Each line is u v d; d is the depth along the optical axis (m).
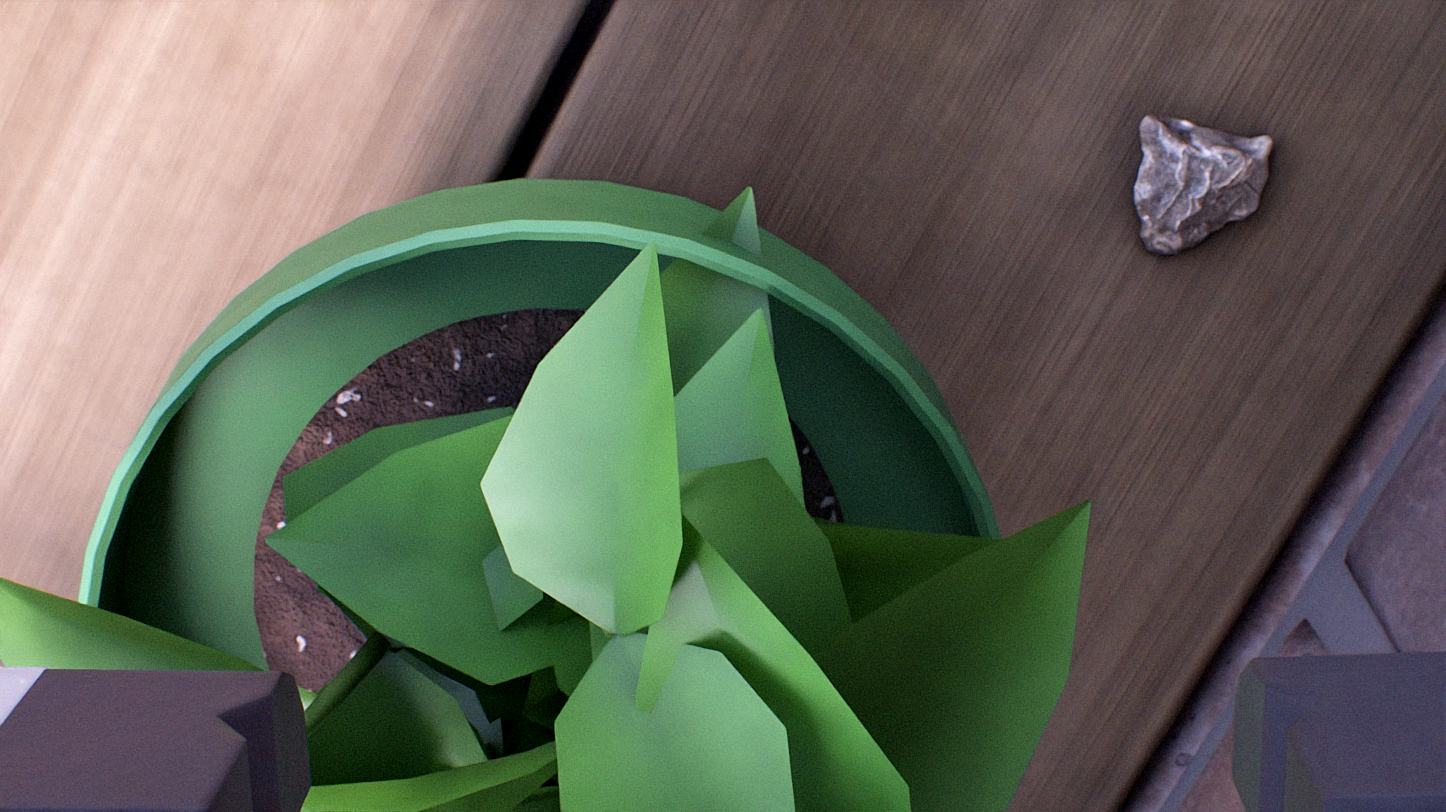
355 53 0.392
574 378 0.243
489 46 0.393
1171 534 0.422
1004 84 0.398
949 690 0.281
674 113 0.397
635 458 0.241
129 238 0.400
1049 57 0.397
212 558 0.336
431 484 0.290
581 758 0.244
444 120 0.396
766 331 0.297
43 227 0.398
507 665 0.285
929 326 0.410
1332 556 0.426
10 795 0.088
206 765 0.090
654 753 0.247
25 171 0.396
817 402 0.334
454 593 0.289
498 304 0.329
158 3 0.388
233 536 0.337
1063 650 0.282
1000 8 0.394
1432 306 0.427
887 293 0.408
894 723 0.281
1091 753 0.434
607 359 0.242
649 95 0.396
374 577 0.288
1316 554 0.431
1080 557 0.284
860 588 0.292
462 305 0.329
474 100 0.395
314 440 0.334
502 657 0.285
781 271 0.306
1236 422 0.417
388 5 0.390
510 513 0.247
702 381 0.297
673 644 0.247
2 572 0.416
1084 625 0.427
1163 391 0.415
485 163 0.398
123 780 0.089
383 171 0.398
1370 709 0.093
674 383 0.310
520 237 0.300
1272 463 0.419
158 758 0.091
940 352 0.411
